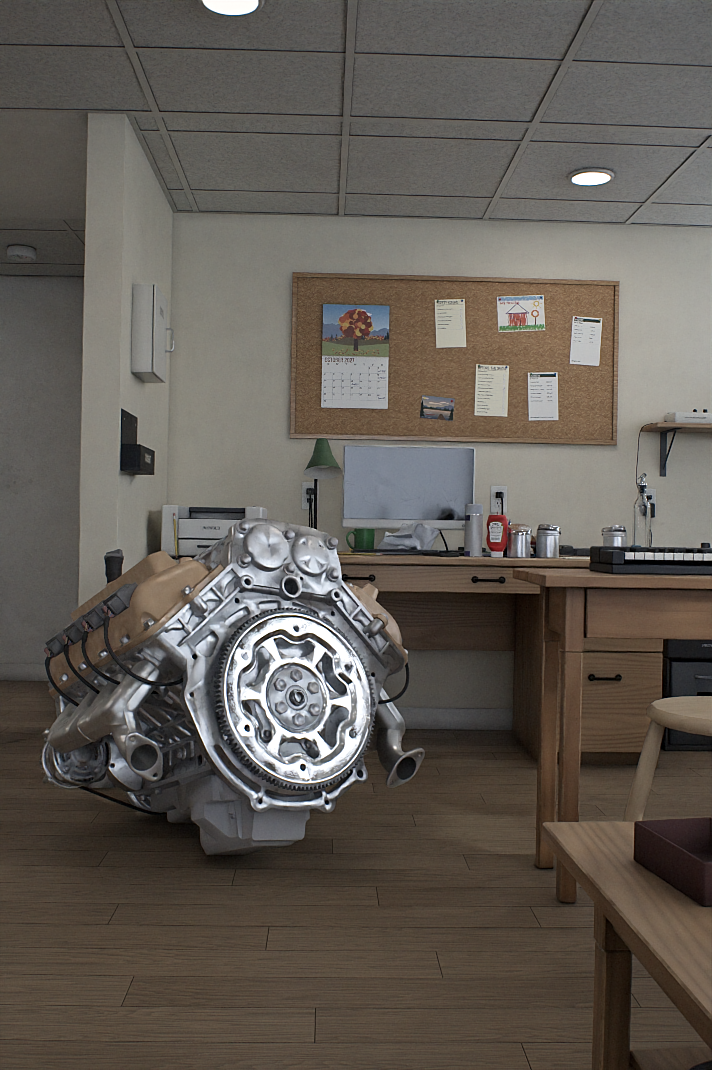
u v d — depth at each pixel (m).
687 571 2.404
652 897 1.172
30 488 5.534
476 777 3.544
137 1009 1.789
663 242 4.418
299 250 4.372
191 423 4.363
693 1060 1.368
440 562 3.646
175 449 4.362
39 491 5.535
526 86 3.058
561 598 2.381
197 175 3.896
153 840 2.765
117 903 2.295
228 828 2.463
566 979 1.941
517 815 3.075
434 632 4.279
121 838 2.777
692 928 1.080
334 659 2.561
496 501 4.397
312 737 2.450
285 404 4.374
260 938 2.116
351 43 2.797
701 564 2.515
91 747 2.760
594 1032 1.408
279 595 2.565
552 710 2.581
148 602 2.372
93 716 2.353
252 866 2.569
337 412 4.369
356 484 4.184
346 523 4.186
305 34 2.757
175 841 2.761
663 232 4.418
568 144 3.505
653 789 3.409
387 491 4.188
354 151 3.621
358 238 4.379
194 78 3.042
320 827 2.918
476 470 4.401
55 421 5.535
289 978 1.928
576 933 2.168
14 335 5.526
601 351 4.401
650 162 3.666
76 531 5.542
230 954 2.032
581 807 3.174
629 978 1.381
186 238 4.357
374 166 3.769
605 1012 1.379
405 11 2.622
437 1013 1.796
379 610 2.756
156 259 3.965
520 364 4.391
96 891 2.368
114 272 3.308
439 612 4.280
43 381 5.532
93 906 2.273
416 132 3.436
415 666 4.398
